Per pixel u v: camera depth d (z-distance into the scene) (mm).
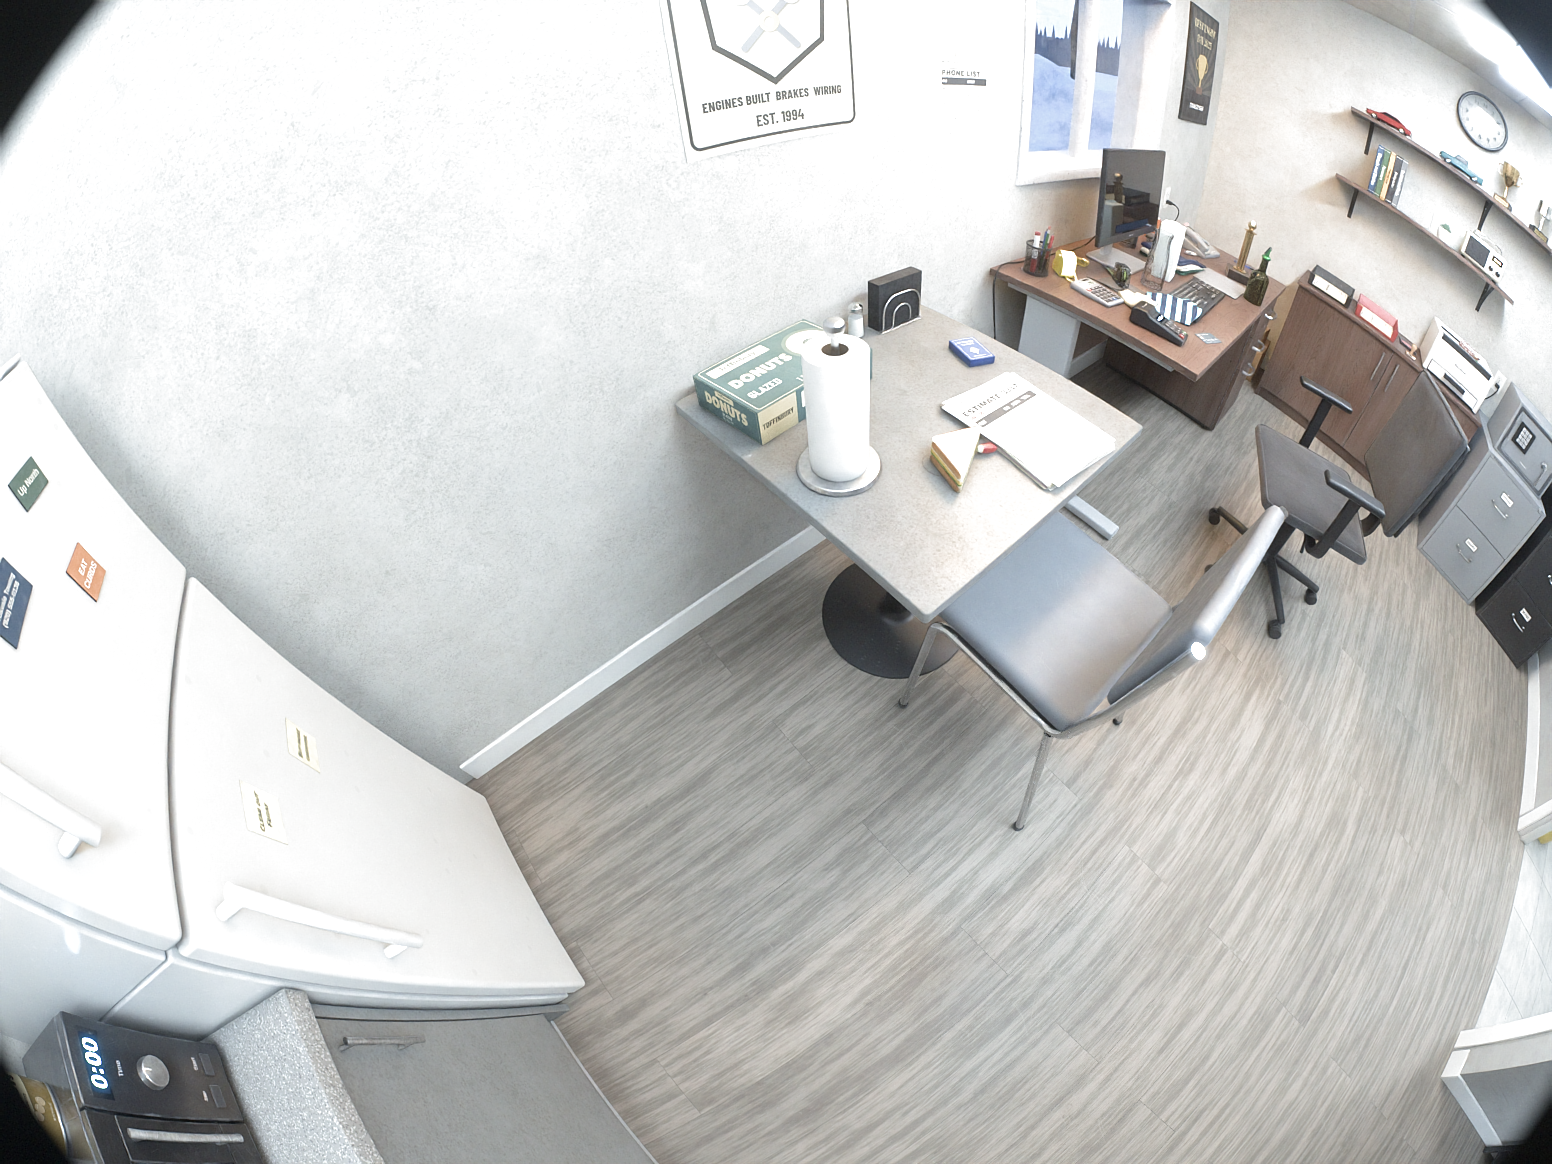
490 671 1271
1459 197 701
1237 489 1858
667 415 1162
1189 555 1692
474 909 889
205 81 194
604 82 601
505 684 1333
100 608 300
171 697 407
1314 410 1956
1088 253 1535
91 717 239
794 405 1016
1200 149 1750
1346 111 977
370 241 556
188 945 244
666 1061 1007
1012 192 1305
